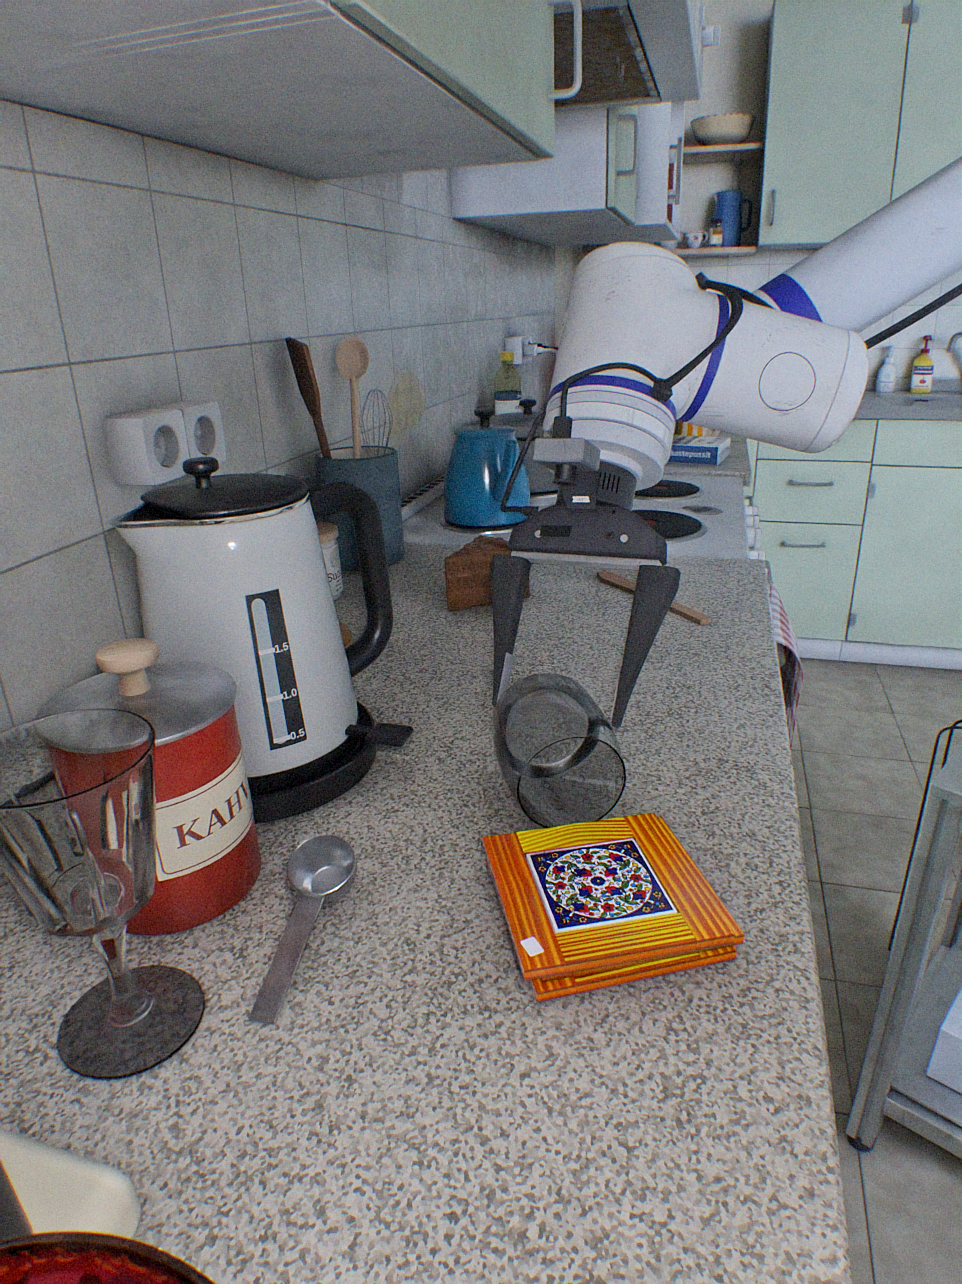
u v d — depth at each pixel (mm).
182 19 454
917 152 2413
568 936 414
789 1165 324
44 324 649
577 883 452
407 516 1382
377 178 1240
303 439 1087
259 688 544
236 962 442
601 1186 320
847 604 2752
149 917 456
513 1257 296
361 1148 339
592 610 929
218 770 454
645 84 1303
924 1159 1197
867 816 2026
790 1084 359
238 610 526
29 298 632
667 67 1189
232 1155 337
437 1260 295
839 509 2642
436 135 812
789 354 592
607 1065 373
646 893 443
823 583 2748
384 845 536
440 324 1573
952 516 2551
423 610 948
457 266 1644
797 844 520
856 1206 1140
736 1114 347
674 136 2252
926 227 674
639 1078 366
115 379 735
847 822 2007
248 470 964
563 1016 401
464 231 1669
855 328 718
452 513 1305
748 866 502
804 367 593
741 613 904
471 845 533
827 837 1955
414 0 523
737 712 690
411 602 975
